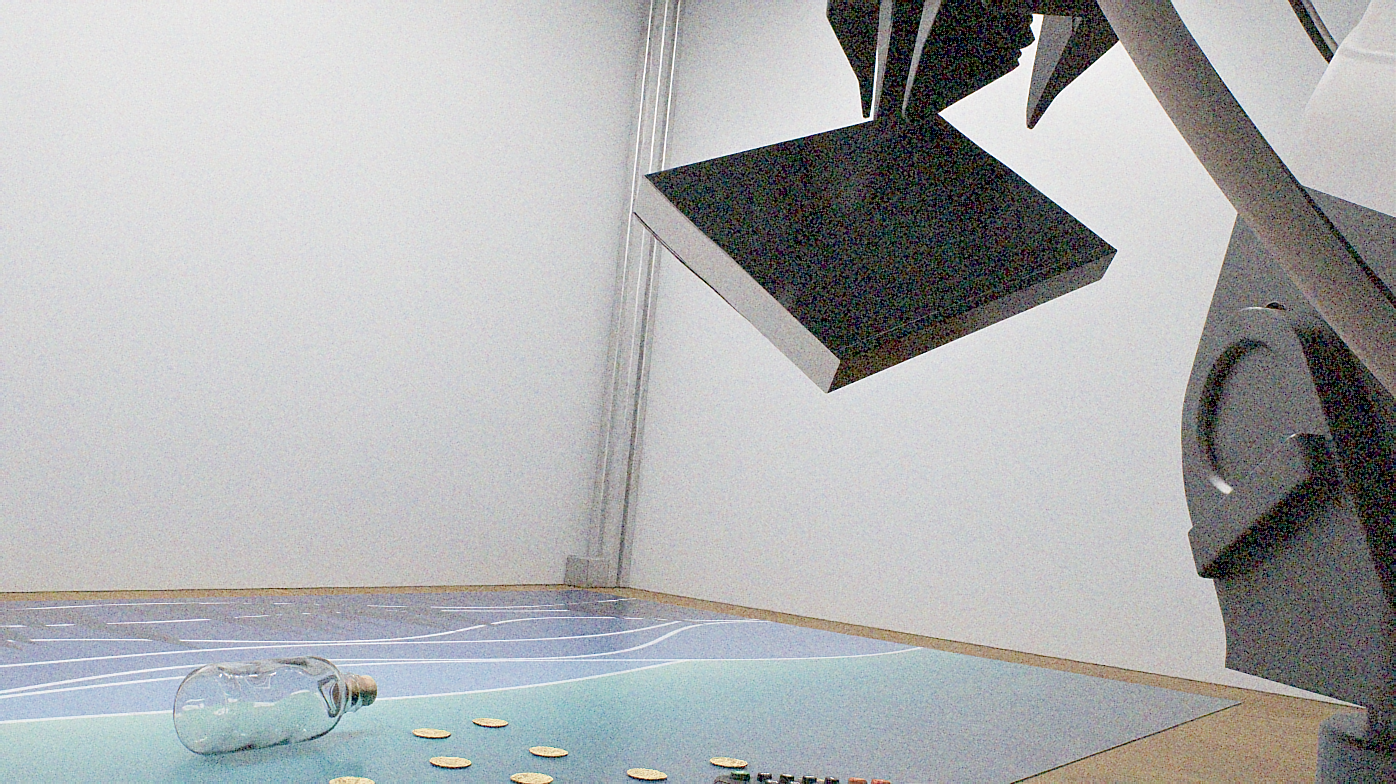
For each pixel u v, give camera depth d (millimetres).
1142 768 741
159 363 1116
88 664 746
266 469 1207
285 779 535
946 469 1358
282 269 1214
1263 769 774
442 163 1371
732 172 625
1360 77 197
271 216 1202
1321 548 179
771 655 1075
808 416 1465
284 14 1205
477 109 1409
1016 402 1320
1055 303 1308
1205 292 1222
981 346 1350
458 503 1407
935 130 710
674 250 602
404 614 1114
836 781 531
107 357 1077
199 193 1141
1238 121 141
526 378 1486
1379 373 151
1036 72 573
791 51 1538
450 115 1377
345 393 1278
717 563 1516
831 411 1448
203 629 921
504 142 1444
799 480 1463
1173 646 1202
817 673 995
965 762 705
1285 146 1194
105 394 1077
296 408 1232
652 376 1606
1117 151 1288
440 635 1006
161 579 1124
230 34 1160
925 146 694
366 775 554
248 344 1187
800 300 562
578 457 1565
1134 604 1227
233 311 1173
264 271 1198
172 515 1131
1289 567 185
